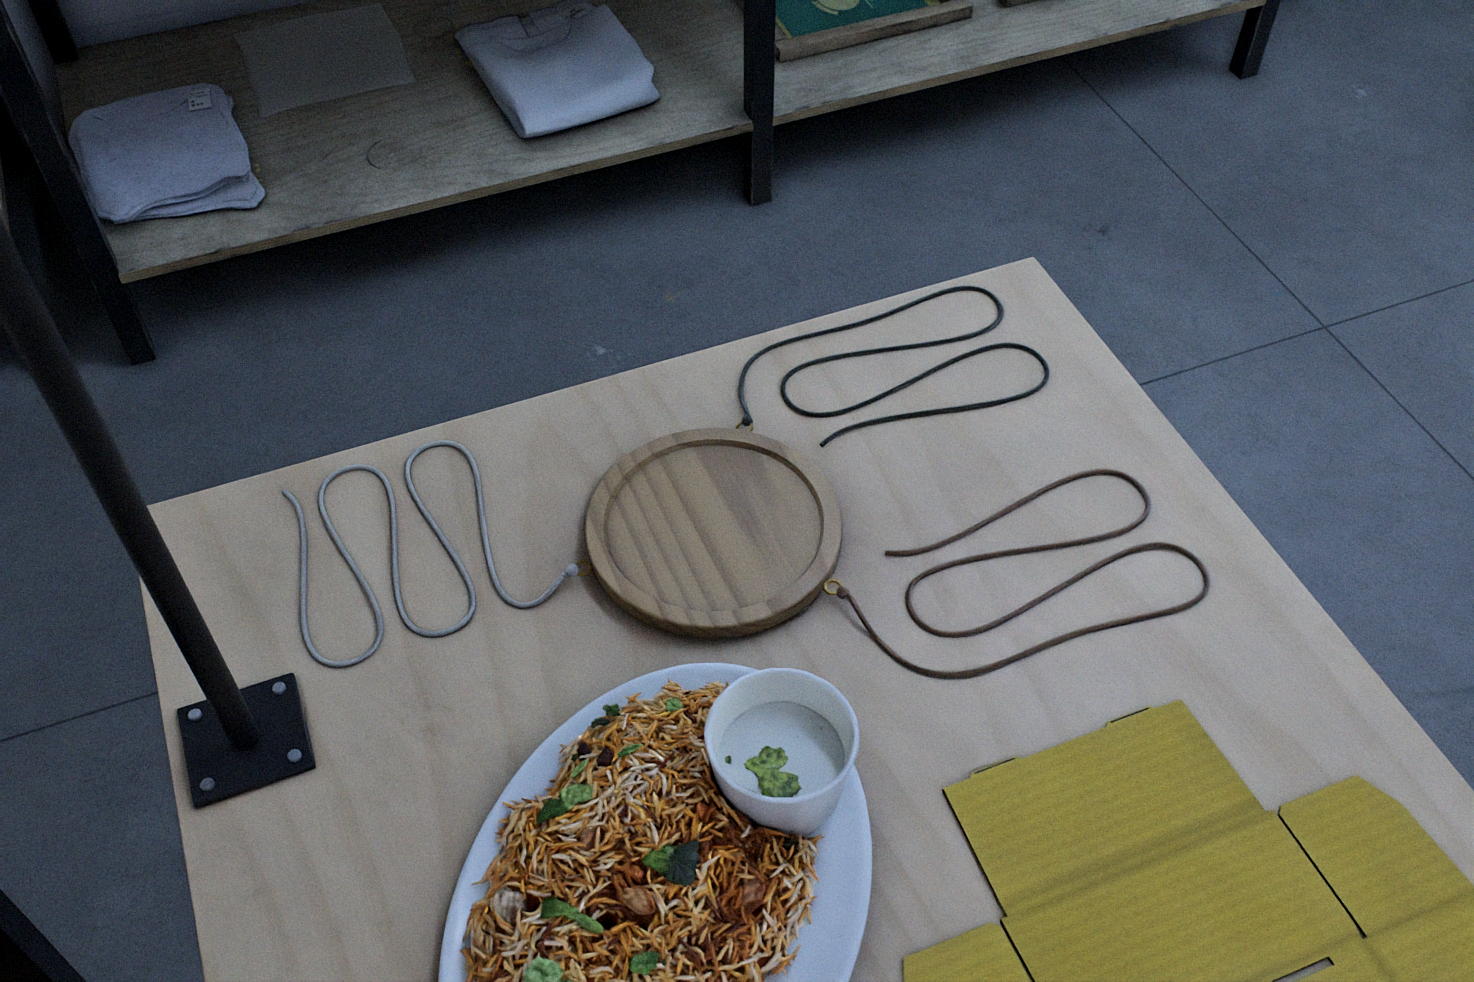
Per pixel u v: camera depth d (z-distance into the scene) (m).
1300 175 2.578
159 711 1.856
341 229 2.231
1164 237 2.468
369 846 0.802
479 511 0.957
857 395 1.030
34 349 0.588
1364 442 2.157
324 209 2.238
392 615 0.905
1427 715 1.849
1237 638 0.893
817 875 0.780
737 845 0.752
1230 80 2.770
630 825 0.755
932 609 0.907
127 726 1.842
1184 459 0.989
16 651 1.917
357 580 0.923
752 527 0.935
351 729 0.851
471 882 0.772
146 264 2.153
